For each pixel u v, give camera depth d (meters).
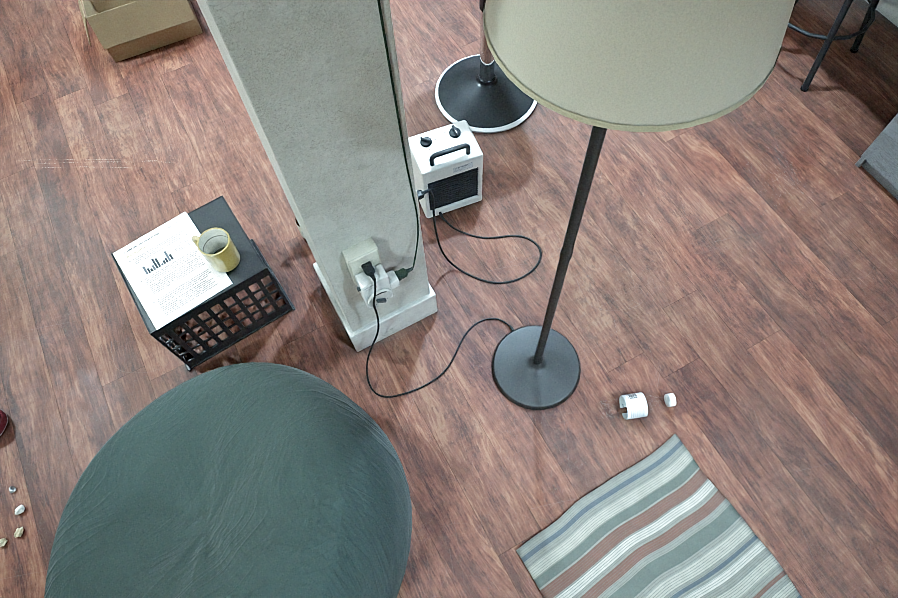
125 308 1.914
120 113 2.258
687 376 1.761
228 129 2.208
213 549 1.266
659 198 2.023
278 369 1.556
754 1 0.546
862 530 1.571
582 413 1.726
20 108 2.286
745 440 1.679
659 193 2.031
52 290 1.950
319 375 1.799
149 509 1.453
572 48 0.597
